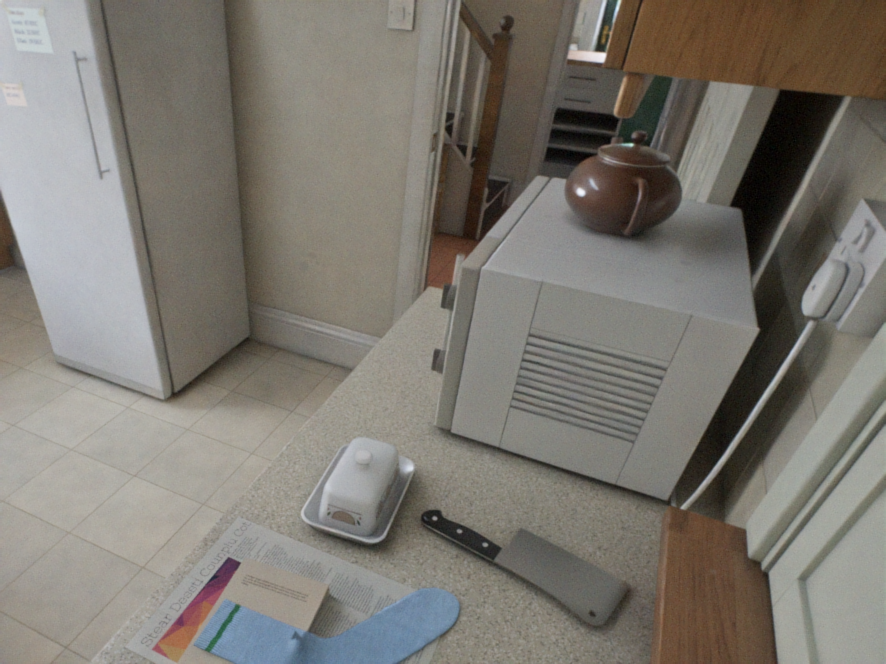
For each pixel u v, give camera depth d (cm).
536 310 74.5
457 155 379.6
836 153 85.9
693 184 131.4
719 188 105.6
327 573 70.8
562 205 95.3
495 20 402.8
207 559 71.6
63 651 156.9
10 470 209.0
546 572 71.5
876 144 71.7
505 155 447.3
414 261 228.6
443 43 184.4
